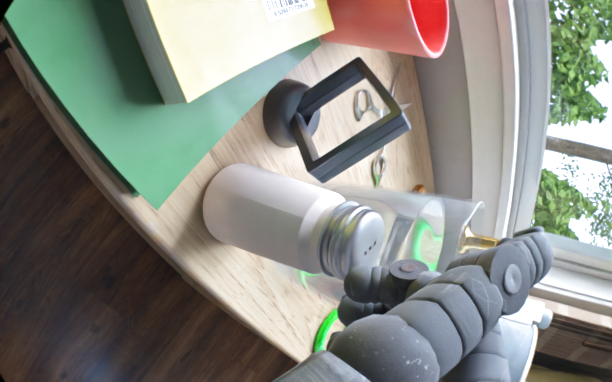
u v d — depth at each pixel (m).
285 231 0.155
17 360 0.505
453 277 0.061
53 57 0.083
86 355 0.714
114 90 0.110
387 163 0.391
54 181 0.608
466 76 0.373
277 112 0.217
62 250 0.648
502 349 0.061
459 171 0.519
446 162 0.524
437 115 0.465
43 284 0.602
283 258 0.162
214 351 1.159
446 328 0.051
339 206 0.151
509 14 0.256
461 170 0.515
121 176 0.149
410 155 0.446
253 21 0.130
